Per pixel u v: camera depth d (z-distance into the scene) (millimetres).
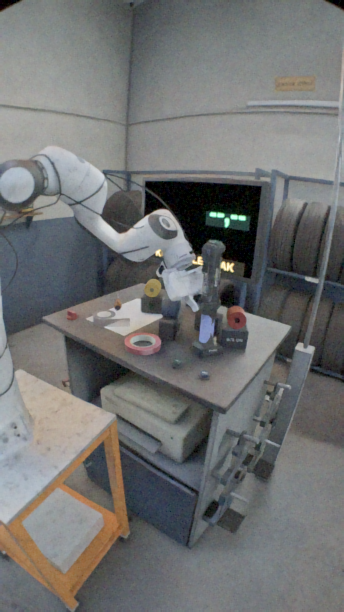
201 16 2374
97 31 2542
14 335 3006
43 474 619
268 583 970
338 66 1900
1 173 454
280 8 1948
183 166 3201
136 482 1163
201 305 824
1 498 532
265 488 1490
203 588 964
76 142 2970
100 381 1397
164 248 845
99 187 624
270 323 1145
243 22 2181
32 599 852
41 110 2478
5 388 652
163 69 2882
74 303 3673
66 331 1009
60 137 2785
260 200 904
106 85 2967
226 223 1000
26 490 568
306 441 1824
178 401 1147
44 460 660
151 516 1209
